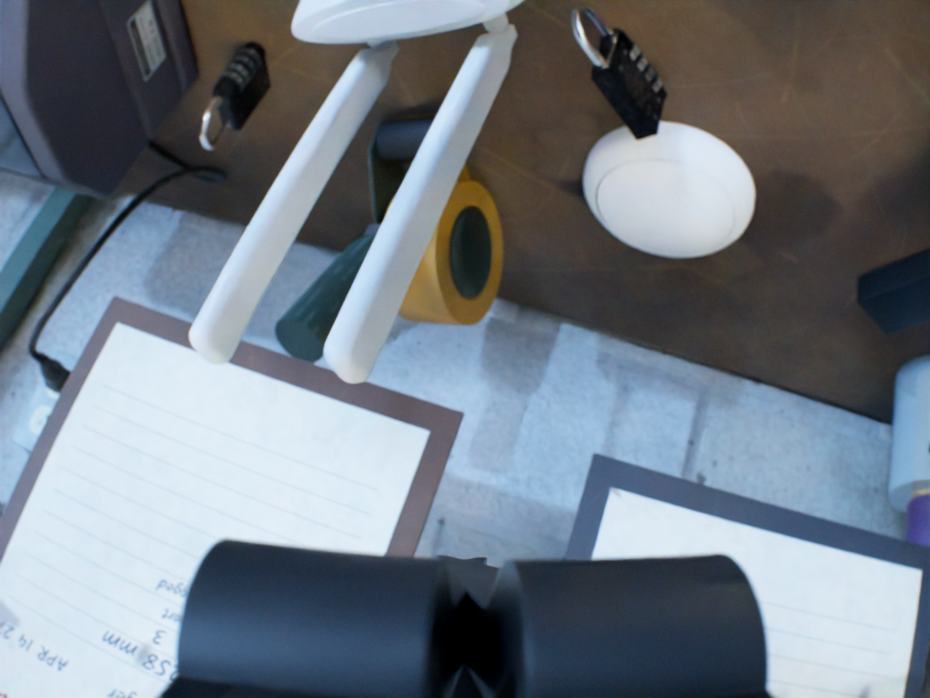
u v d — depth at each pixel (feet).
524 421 2.378
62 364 2.195
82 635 1.102
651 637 0.176
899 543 1.262
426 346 2.485
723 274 2.058
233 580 0.182
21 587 1.127
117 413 1.303
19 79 1.274
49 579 1.141
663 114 1.653
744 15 1.353
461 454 2.315
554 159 1.896
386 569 0.190
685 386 2.466
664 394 2.447
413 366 2.448
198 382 1.344
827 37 1.318
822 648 1.163
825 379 2.313
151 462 1.264
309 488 1.265
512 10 1.535
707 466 2.335
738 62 1.457
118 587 1.151
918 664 1.145
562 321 2.559
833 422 2.441
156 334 1.388
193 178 2.462
